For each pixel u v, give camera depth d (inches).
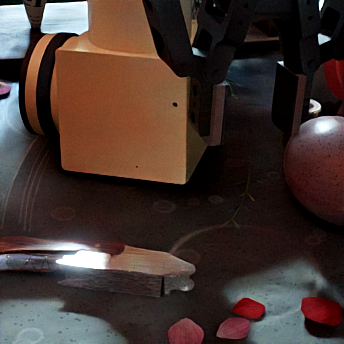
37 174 19.35
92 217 17.86
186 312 15.19
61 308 14.98
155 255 15.96
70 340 14.22
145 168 18.83
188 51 15.48
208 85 16.25
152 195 18.93
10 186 18.75
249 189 19.55
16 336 14.18
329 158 17.30
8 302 15.00
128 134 18.61
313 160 17.46
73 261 15.43
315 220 18.52
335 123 17.96
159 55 16.16
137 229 17.59
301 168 17.65
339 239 17.88
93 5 18.37
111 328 14.60
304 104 17.57
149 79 18.01
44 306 14.99
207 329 14.80
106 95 18.37
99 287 15.49
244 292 15.89
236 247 17.28
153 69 17.90
